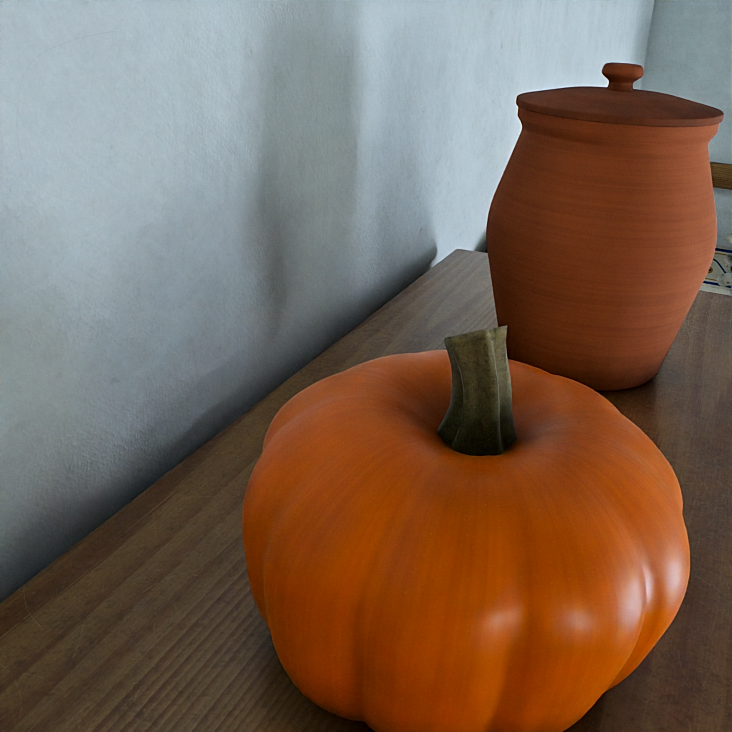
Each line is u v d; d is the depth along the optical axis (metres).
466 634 0.280
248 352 0.657
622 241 0.582
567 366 0.653
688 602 0.434
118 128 0.462
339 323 0.808
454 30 0.923
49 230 0.431
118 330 0.503
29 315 0.432
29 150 0.406
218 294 0.598
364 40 0.721
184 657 0.390
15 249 0.413
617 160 0.574
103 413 0.507
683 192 0.584
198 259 0.565
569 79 1.548
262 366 0.683
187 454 0.606
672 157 0.576
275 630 0.333
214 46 0.526
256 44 0.569
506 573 0.283
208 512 0.500
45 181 0.421
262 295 0.657
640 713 0.365
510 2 1.096
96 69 0.436
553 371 0.663
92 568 0.448
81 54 0.423
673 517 0.320
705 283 2.719
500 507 0.294
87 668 0.381
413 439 0.332
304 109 0.652
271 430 0.384
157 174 0.504
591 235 0.586
